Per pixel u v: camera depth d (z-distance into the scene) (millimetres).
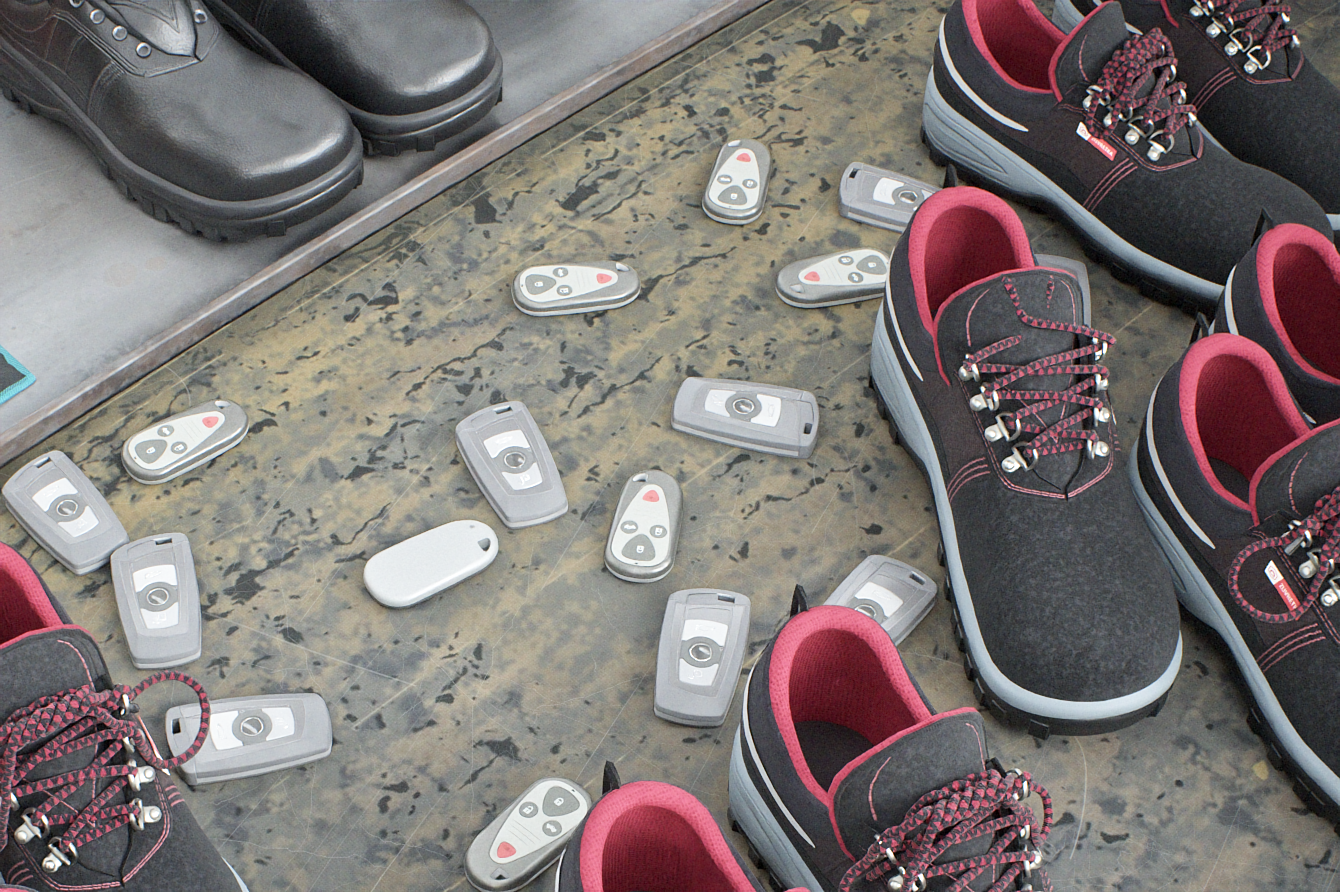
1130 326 1387
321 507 1293
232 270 1404
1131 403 1349
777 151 1473
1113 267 1403
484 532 1269
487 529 1271
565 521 1289
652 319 1382
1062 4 1503
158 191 1407
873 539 1285
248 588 1260
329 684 1223
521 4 1562
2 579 1144
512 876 1143
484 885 1142
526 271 1388
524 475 1292
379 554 1260
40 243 1419
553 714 1213
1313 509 1140
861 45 1541
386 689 1221
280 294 1392
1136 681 1160
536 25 1548
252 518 1288
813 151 1474
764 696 1085
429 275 1402
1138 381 1360
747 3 1559
